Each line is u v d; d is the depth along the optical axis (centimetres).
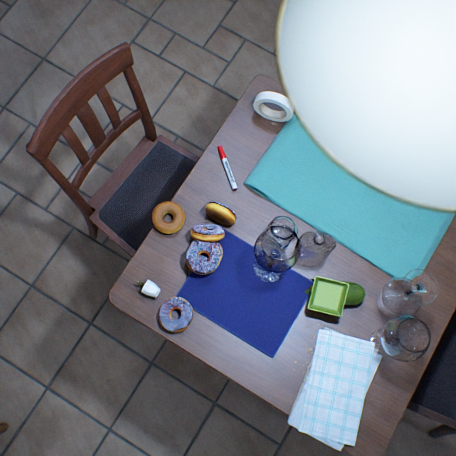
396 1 57.4
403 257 157.3
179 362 222.2
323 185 163.0
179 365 221.9
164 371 221.3
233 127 168.1
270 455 213.6
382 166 61.9
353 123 61.7
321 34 63.2
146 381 220.0
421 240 158.7
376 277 156.6
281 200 161.3
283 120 166.8
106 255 233.3
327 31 62.7
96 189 241.0
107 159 244.9
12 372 219.9
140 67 257.5
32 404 216.8
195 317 152.5
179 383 220.0
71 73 256.0
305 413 145.5
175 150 197.1
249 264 156.4
